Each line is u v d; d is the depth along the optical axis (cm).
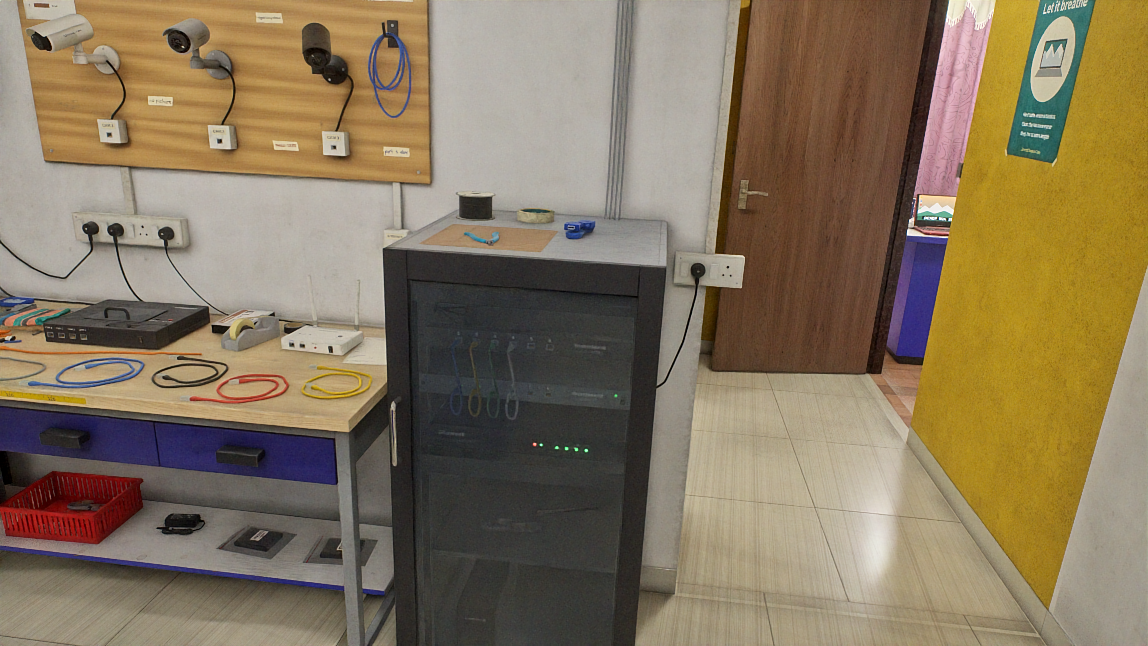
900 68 372.1
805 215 392.6
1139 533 178.6
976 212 284.6
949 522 275.6
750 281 402.2
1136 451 182.0
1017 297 247.4
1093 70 213.4
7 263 221.8
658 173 190.9
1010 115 262.8
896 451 330.7
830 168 385.7
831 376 419.1
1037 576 221.8
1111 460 191.4
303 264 210.4
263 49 191.8
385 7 185.1
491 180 196.7
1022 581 229.3
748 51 365.6
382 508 231.8
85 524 221.8
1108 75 206.0
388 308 148.6
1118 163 198.3
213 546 214.7
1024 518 231.9
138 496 231.2
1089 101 214.2
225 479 235.6
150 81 198.0
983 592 236.1
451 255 143.7
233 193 206.5
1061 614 208.1
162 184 208.3
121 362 176.7
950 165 655.7
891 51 369.3
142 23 193.6
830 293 406.9
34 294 223.9
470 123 192.9
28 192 214.0
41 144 207.1
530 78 187.7
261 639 201.9
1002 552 243.1
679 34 180.4
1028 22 254.9
